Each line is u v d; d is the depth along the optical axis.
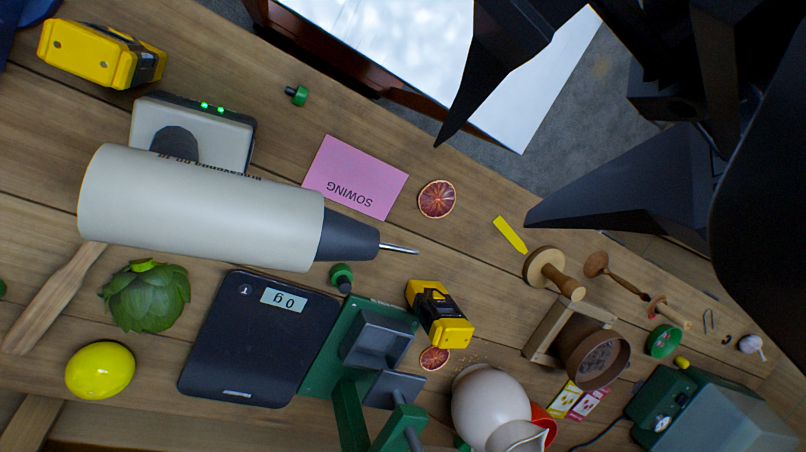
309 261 0.261
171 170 0.228
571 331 0.712
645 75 0.114
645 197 0.138
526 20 0.092
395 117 0.501
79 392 0.448
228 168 0.387
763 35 0.076
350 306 0.579
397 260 0.588
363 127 0.494
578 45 0.551
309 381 0.612
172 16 0.389
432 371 0.705
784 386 1.176
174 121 0.357
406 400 0.520
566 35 0.539
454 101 0.142
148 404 0.553
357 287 0.584
